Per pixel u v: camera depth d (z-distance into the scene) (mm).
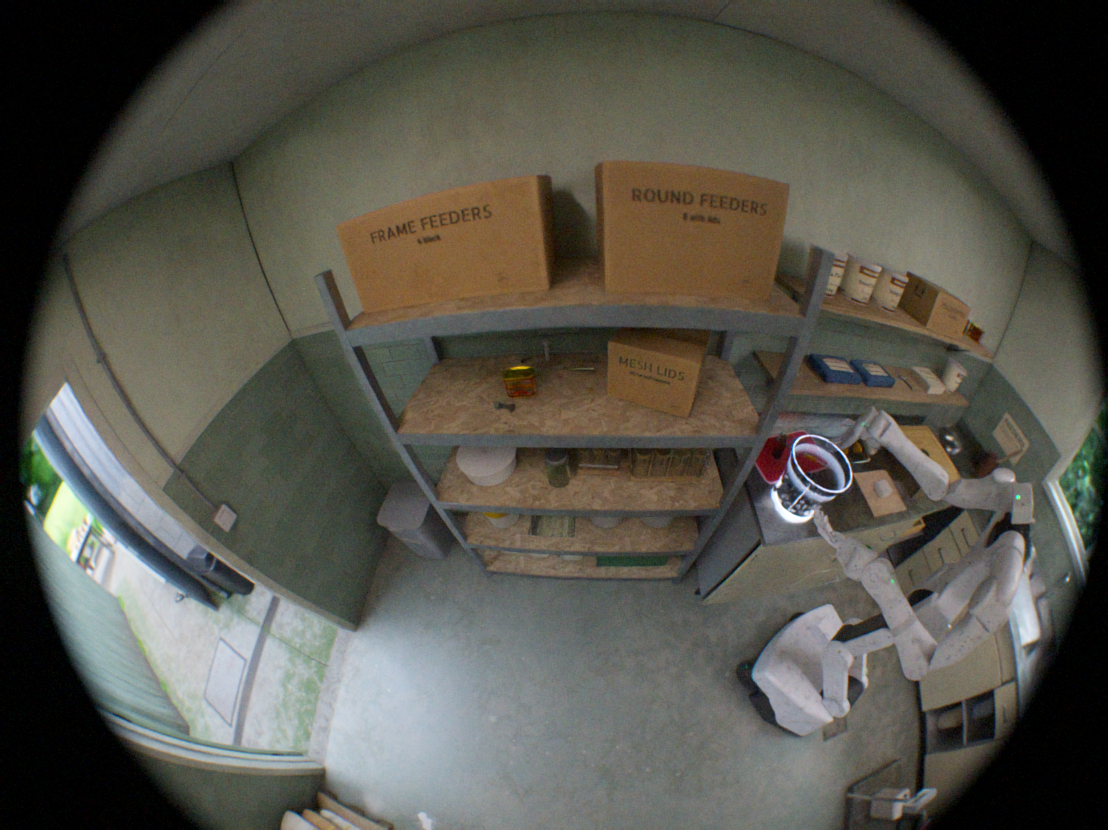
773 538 925
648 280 612
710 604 1542
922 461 574
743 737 936
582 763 975
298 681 1142
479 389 1047
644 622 1524
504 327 646
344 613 1421
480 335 1152
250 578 890
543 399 980
